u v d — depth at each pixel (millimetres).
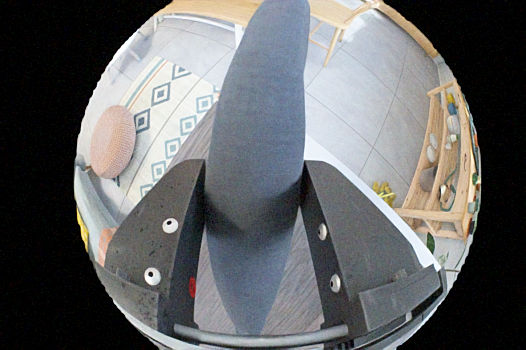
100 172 739
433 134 1268
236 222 81
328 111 1226
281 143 74
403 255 56
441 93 1515
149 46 1038
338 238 62
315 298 226
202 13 690
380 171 1268
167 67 1067
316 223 79
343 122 1239
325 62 1196
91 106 894
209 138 216
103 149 707
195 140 214
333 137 1222
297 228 227
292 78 65
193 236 73
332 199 78
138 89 1026
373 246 60
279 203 85
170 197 71
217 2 695
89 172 917
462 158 708
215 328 203
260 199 80
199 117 1098
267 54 57
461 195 636
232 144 71
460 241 663
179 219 63
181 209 67
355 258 56
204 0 683
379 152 1274
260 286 101
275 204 84
